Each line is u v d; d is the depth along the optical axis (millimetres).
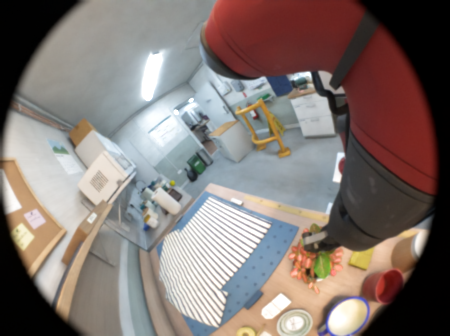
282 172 1765
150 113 2858
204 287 335
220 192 803
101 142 904
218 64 72
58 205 252
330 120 1307
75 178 535
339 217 67
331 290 125
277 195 1523
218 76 2603
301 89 1425
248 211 547
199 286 346
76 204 404
